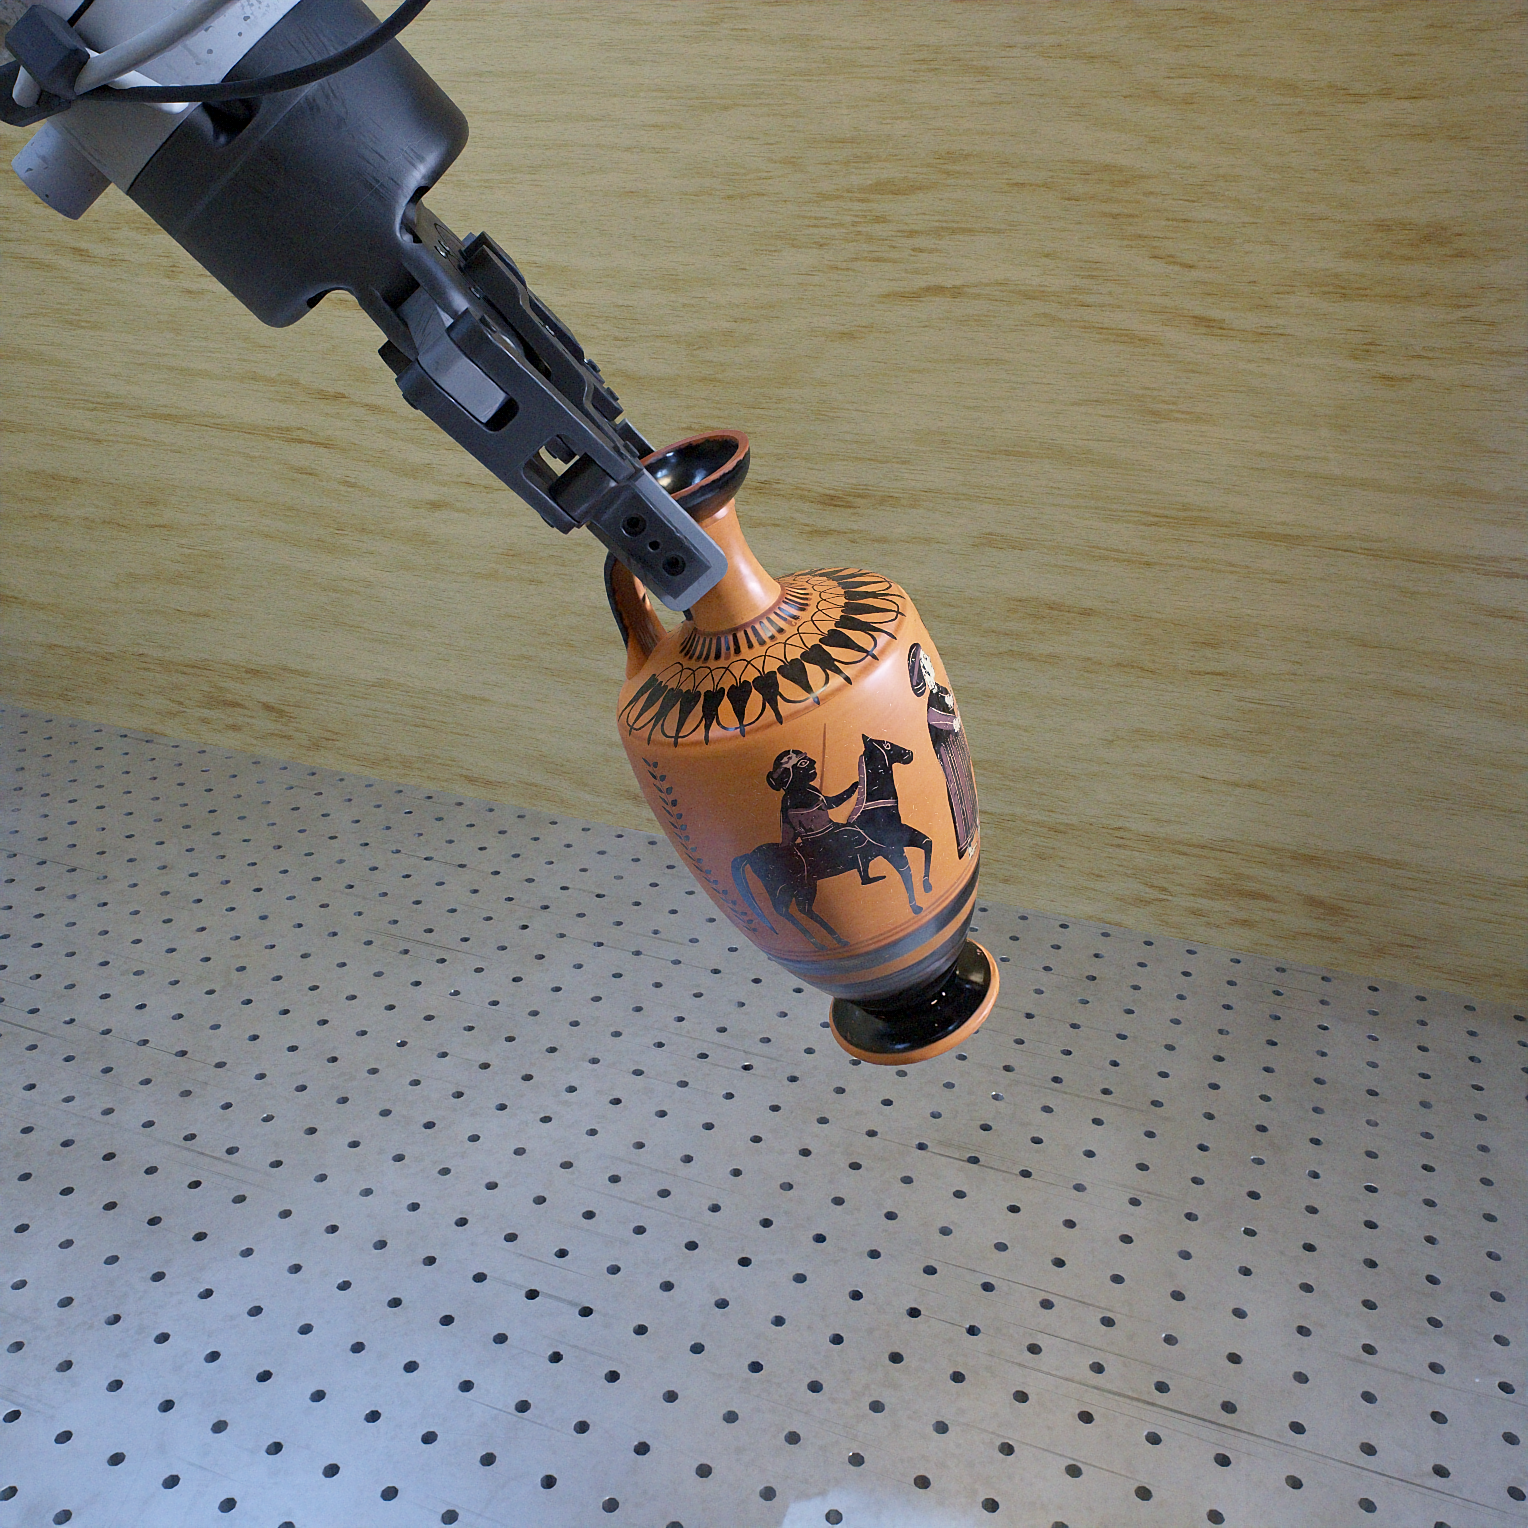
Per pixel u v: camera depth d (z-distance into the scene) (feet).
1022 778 2.791
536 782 3.238
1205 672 2.577
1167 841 2.732
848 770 1.357
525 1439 1.740
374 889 2.935
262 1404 1.782
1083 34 2.250
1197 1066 2.431
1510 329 2.194
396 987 2.615
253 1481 1.683
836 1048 2.464
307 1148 2.214
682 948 2.747
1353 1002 2.611
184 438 3.222
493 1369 1.835
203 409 3.171
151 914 2.835
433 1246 2.029
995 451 2.560
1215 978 2.677
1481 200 2.143
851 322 2.564
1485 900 2.552
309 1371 1.828
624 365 2.758
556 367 1.217
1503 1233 2.080
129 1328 1.888
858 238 2.501
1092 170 2.322
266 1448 1.726
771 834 1.383
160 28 0.975
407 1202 2.109
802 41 2.408
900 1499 1.672
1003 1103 2.335
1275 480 2.405
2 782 3.364
